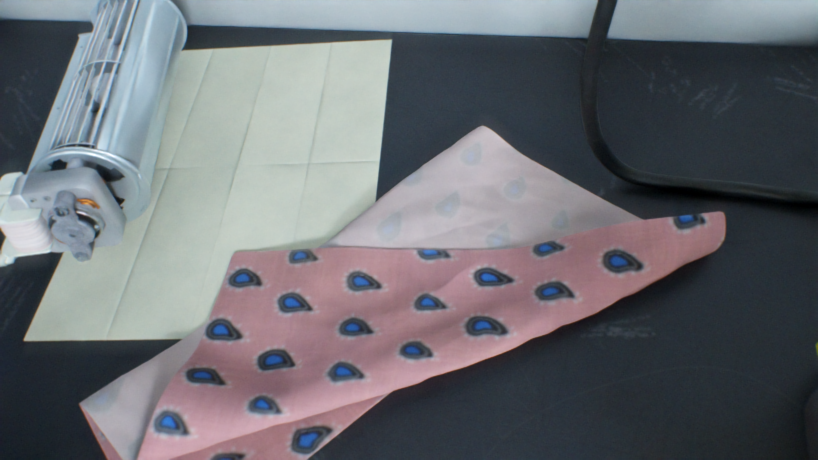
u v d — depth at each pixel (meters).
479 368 0.317
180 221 0.393
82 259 0.358
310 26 0.508
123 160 0.358
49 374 0.336
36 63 0.508
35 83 0.492
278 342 0.331
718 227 0.336
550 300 0.321
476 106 0.434
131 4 0.450
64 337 0.349
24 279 0.376
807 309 0.321
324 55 0.482
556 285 0.326
